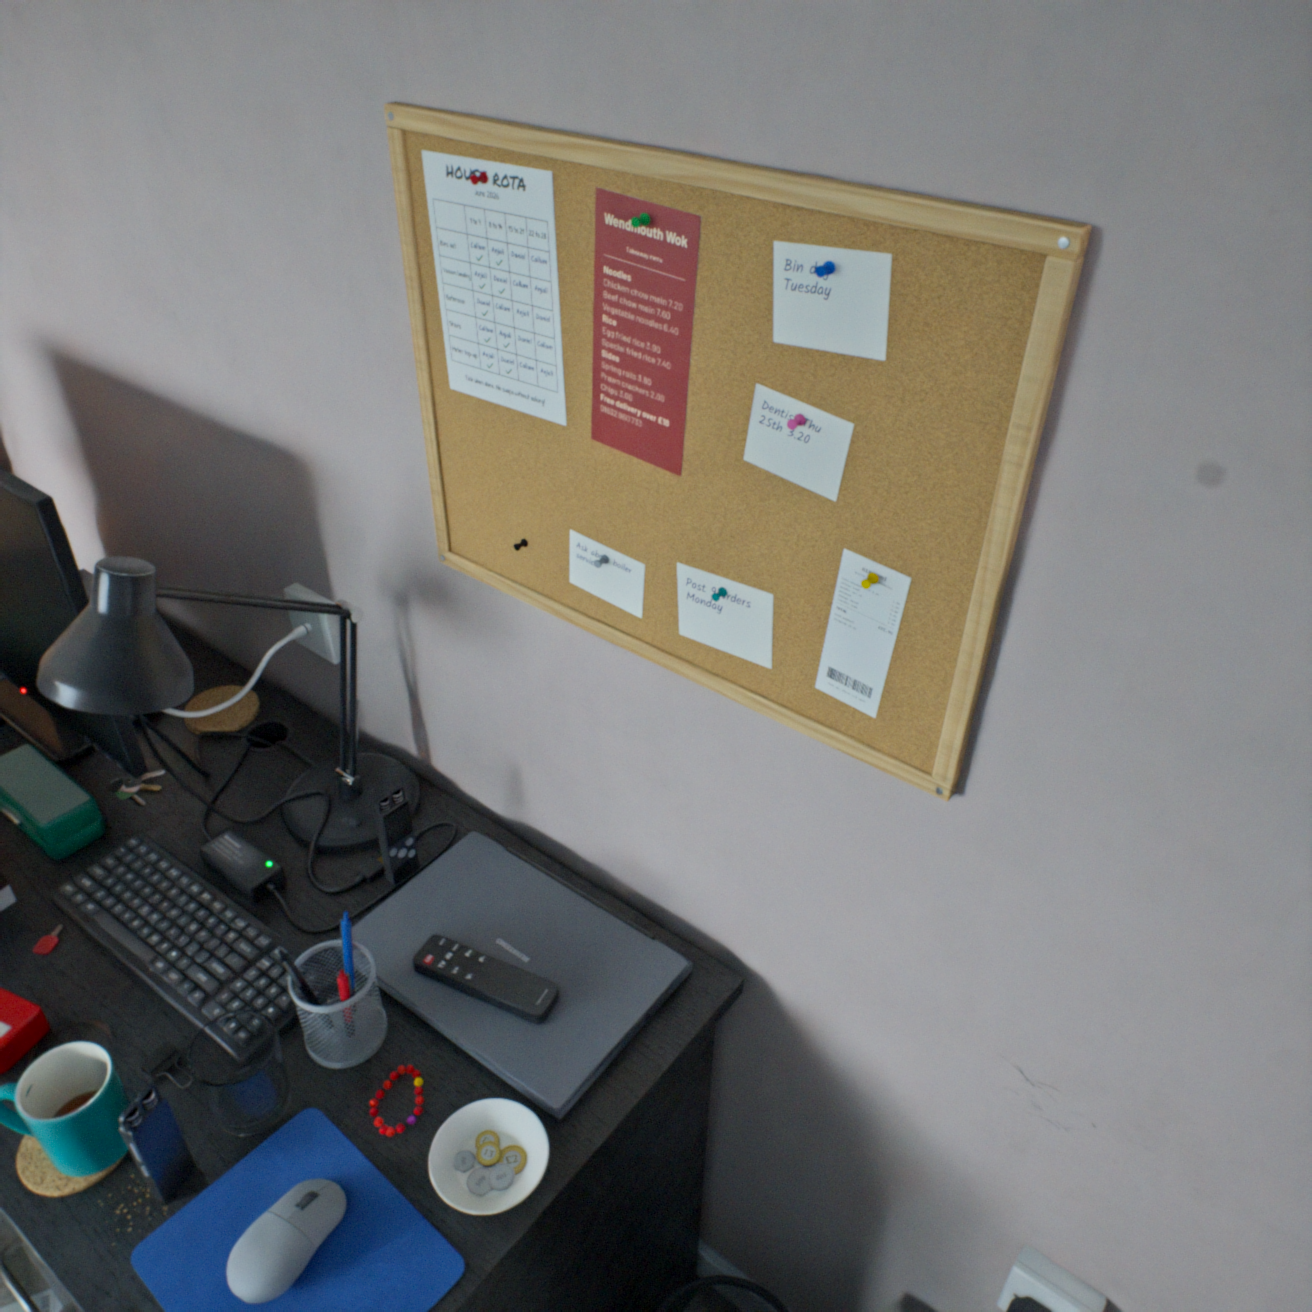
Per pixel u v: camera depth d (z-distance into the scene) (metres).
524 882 1.257
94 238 1.350
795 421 0.794
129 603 0.999
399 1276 0.923
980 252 0.667
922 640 0.831
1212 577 0.683
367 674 1.434
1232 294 0.604
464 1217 0.967
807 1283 1.459
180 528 1.582
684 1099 1.233
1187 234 0.604
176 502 1.551
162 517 1.603
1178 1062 0.883
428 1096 1.061
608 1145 1.040
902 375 0.738
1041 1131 1.025
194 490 1.499
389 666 1.388
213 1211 0.965
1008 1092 1.029
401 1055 1.098
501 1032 1.096
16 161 1.382
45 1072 0.985
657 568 0.977
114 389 1.507
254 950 1.175
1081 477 0.706
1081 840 0.840
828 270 0.728
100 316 1.434
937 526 0.776
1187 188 0.593
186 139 1.137
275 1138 1.021
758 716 1.002
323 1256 0.935
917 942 1.010
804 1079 1.235
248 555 1.488
